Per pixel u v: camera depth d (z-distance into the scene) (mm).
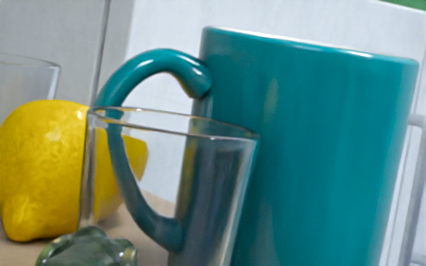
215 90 363
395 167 372
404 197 921
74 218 420
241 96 354
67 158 411
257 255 356
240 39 354
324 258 357
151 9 580
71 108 418
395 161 370
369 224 365
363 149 355
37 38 605
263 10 674
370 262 371
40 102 423
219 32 363
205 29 374
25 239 412
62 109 417
